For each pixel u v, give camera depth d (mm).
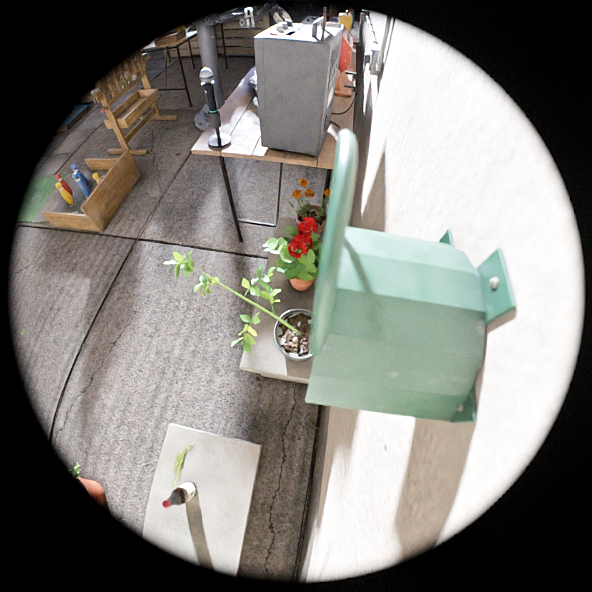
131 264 1626
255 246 1725
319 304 126
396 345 207
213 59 1950
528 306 165
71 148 2321
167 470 903
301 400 1276
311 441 1186
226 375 1321
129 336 1396
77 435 1123
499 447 163
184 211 1862
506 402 169
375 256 231
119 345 1368
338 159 126
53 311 1442
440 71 353
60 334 1375
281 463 1135
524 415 148
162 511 828
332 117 1204
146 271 1604
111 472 1061
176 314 1472
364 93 1483
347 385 220
